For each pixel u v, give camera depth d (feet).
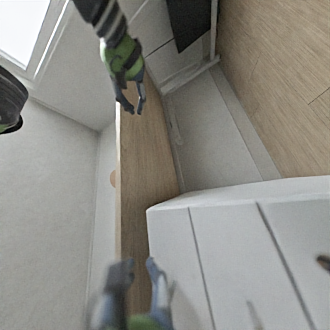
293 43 1.130
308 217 0.410
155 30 2.729
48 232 3.353
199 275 0.547
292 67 1.208
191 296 0.544
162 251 0.675
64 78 3.429
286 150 1.631
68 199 4.049
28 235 2.993
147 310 0.798
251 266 0.459
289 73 1.259
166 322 0.275
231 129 2.548
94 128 5.914
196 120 3.099
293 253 0.409
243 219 0.507
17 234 2.838
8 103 0.699
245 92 2.220
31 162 3.434
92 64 3.196
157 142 2.073
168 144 2.853
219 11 2.251
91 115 5.059
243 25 1.735
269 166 2.017
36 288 2.876
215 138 2.696
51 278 3.156
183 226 0.643
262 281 0.433
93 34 2.628
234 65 2.322
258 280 0.440
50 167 3.828
